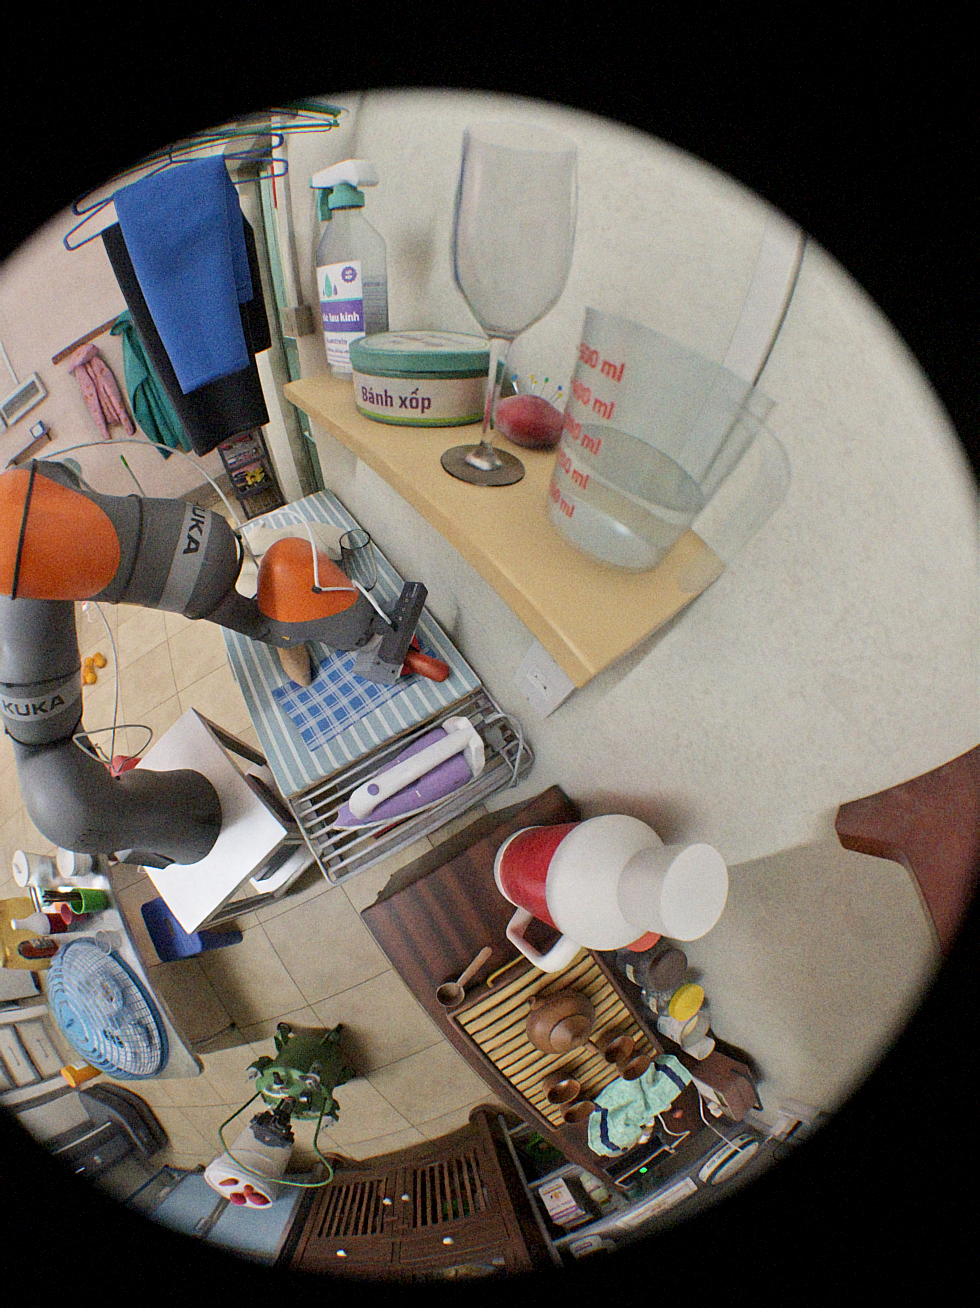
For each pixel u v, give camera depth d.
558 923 0.264
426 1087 0.798
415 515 0.582
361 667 0.572
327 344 0.257
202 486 2.169
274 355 1.125
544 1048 0.297
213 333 0.264
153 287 0.153
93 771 0.366
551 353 0.192
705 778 0.274
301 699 0.636
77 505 0.178
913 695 0.058
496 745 0.611
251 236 0.205
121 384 1.122
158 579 0.286
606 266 0.096
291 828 0.764
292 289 0.412
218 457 2.063
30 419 0.784
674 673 0.269
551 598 0.152
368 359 0.181
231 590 0.363
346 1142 0.611
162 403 1.378
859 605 0.089
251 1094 0.704
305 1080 0.558
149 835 0.483
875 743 0.092
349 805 0.500
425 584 0.709
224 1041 0.831
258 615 0.486
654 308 0.100
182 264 0.148
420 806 0.550
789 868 0.181
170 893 0.601
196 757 0.748
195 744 0.762
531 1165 0.432
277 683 0.652
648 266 0.075
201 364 0.293
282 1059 0.662
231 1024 0.863
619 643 0.142
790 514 0.114
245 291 0.267
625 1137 0.175
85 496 0.187
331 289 0.187
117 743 1.397
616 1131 0.187
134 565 0.253
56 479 0.163
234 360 0.314
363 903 1.166
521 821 0.547
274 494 2.213
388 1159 0.561
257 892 1.161
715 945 0.307
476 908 0.487
